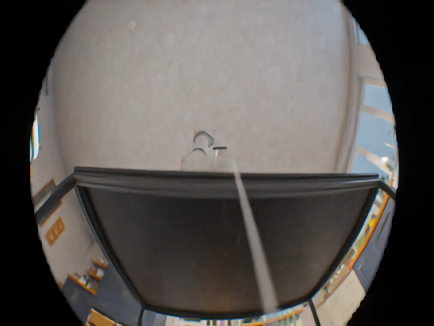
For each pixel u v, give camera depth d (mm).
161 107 1789
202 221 475
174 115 1833
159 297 757
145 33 1408
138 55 1513
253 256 557
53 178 1694
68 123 1769
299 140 1952
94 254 2554
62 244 1723
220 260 562
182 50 1528
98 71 1523
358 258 968
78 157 2032
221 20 1389
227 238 508
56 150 1796
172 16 1349
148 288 711
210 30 1440
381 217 727
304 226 501
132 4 1209
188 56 1560
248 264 580
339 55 1401
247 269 596
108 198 448
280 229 499
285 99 1741
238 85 1696
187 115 1836
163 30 1415
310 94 1691
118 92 1676
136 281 687
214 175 410
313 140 1946
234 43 1501
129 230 506
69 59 1330
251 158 2063
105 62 1489
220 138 943
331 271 692
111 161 2071
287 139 1951
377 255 667
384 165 985
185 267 587
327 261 651
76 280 1395
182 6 1302
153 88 1692
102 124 1833
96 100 1685
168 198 441
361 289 802
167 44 1489
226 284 651
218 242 516
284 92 1707
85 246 2498
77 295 1201
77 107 1685
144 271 625
